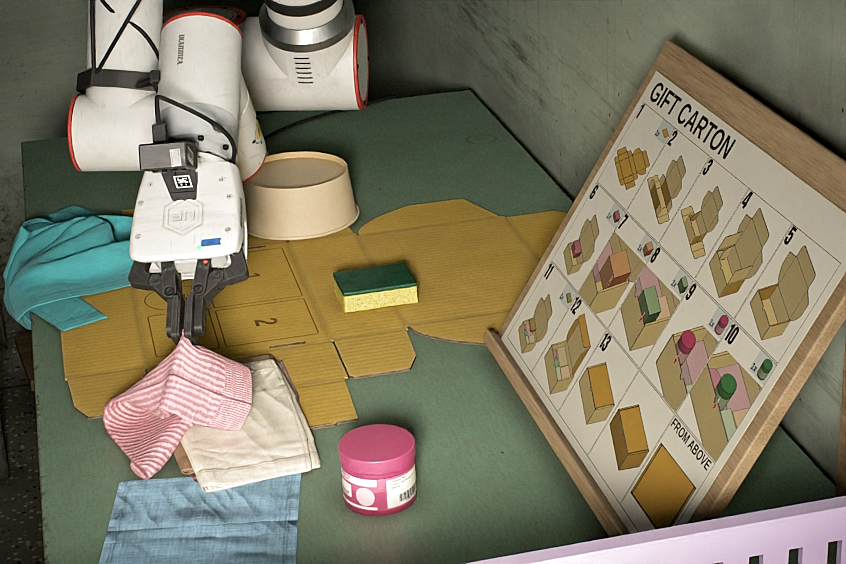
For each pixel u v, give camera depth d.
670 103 1.499
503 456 1.443
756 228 1.300
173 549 1.327
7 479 2.943
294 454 1.442
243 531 1.347
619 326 1.426
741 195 1.337
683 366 1.315
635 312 1.412
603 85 1.895
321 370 1.603
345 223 1.941
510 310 1.712
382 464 1.342
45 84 3.335
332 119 2.321
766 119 1.349
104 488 1.421
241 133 1.631
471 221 1.941
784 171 1.296
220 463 1.426
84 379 1.606
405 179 2.088
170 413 1.454
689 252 1.373
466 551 1.309
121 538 1.345
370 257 1.855
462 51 2.529
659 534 1.056
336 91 1.987
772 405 1.195
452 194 2.033
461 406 1.530
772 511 1.076
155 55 1.678
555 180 2.135
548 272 1.582
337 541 1.330
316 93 1.991
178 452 1.452
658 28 1.697
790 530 1.071
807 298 1.206
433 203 1.999
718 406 1.252
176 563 1.309
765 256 1.274
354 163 2.150
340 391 1.561
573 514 1.353
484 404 1.532
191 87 1.532
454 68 2.595
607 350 1.428
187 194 1.485
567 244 1.570
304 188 1.898
